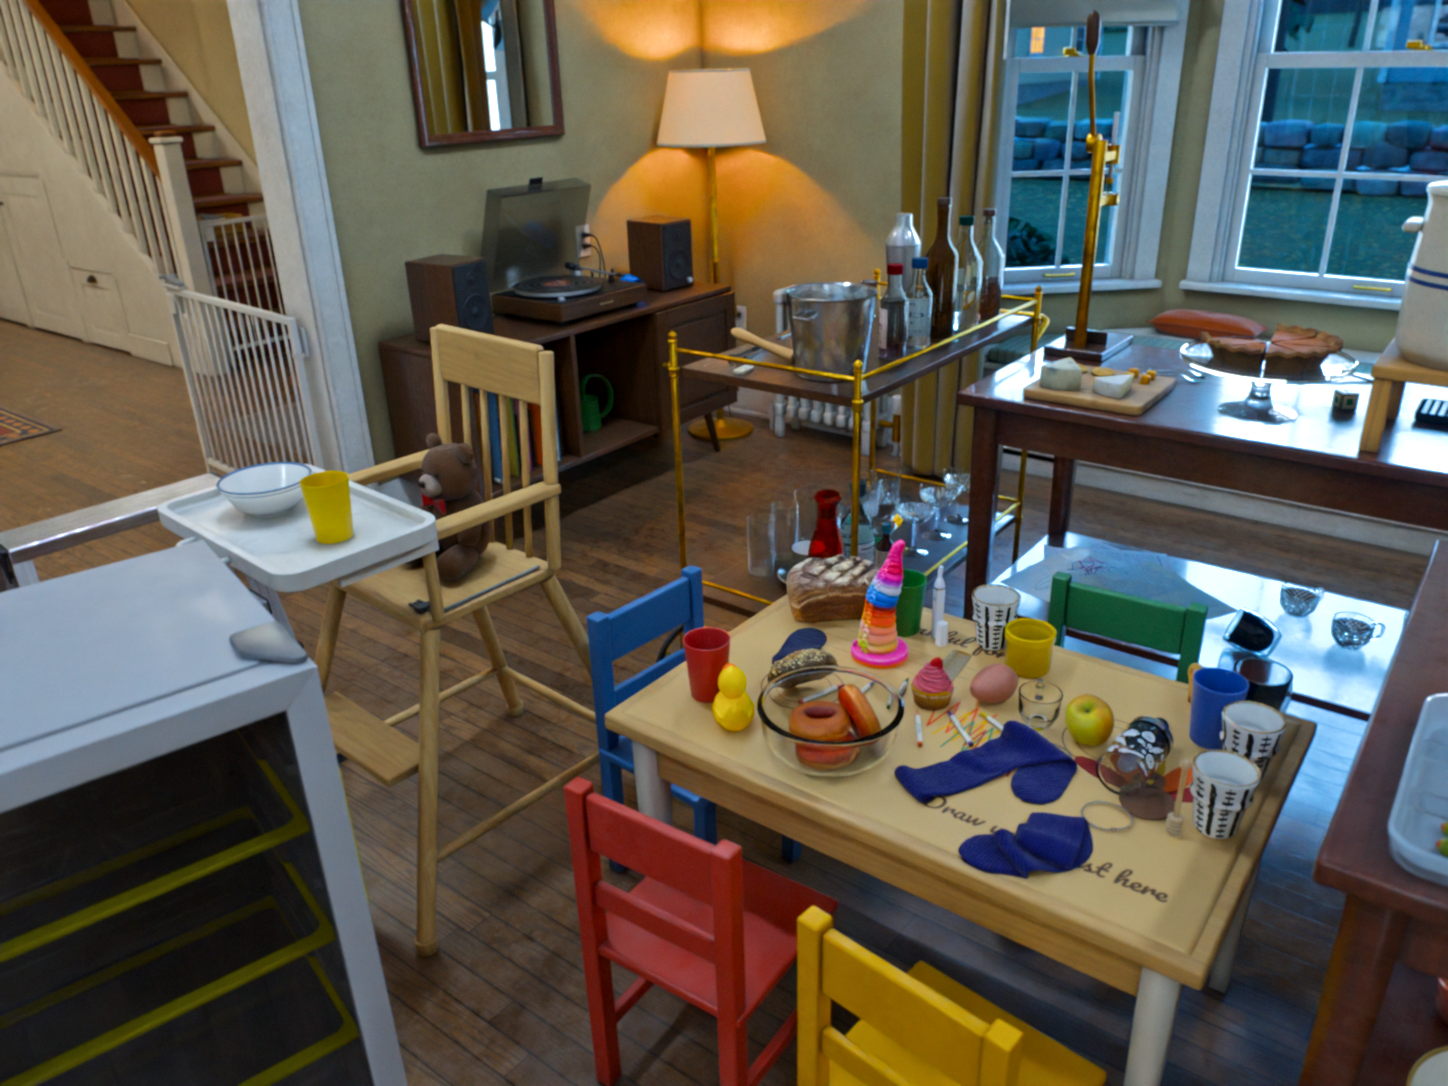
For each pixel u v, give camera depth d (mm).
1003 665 1654
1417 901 908
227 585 1342
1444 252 1703
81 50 6539
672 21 4137
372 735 1981
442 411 2136
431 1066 1690
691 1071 1672
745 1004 1421
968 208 3536
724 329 4104
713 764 1545
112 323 6151
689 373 2303
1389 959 971
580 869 1480
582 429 3628
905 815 1423
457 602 1894
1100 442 2125
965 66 3382
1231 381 2258
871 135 3989
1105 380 2108
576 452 3658
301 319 3255
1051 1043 1362
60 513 3897
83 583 1357
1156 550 3380
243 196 6361
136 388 5452
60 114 5735
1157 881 1296
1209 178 3874
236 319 5966
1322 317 3822
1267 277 3914
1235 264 3967
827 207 4206
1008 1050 1036
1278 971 1822
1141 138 3887
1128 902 1266
